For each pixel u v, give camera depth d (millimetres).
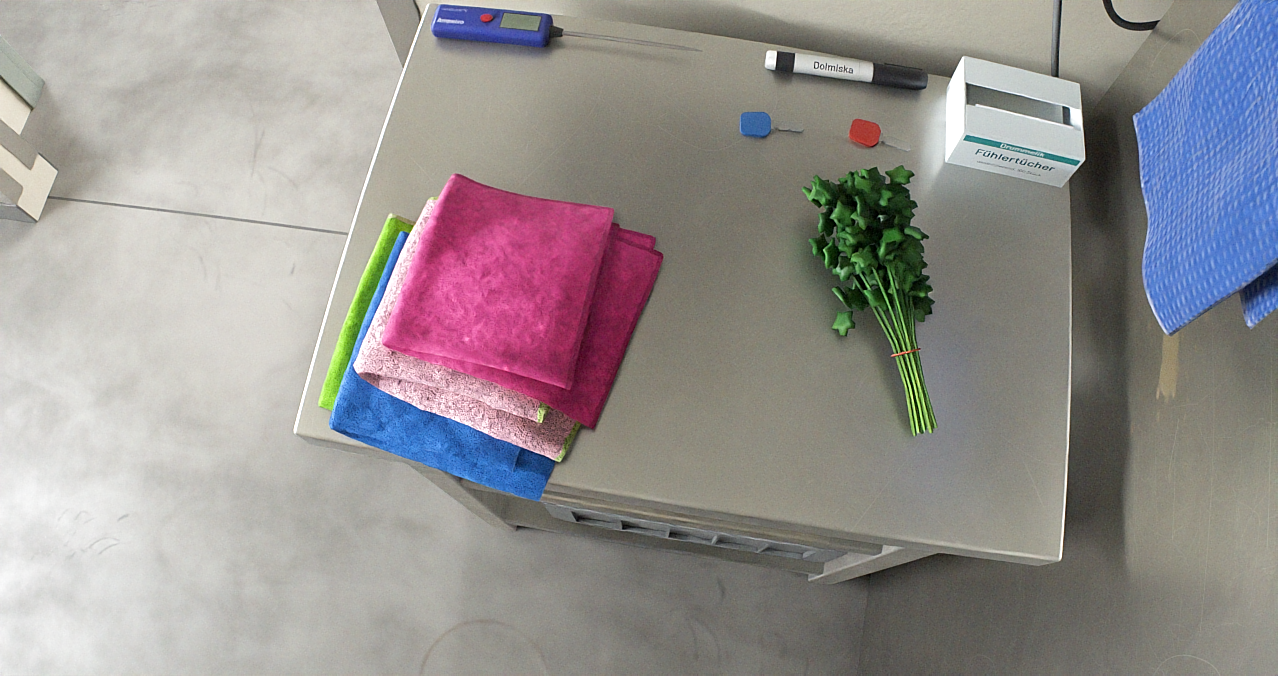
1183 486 506
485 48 742
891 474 633
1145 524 547
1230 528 443
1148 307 591
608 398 651
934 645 956
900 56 805
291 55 1761
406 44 920
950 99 712
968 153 687
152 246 1634
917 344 662
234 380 1552
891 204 638
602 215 685
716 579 1449
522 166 707
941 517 624
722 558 1304
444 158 710
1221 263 397
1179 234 439
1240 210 376
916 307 646
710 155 709
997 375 655
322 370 658
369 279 667
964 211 695
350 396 632
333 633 1422
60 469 1501
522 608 1436
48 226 1654
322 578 1449
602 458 638
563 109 723
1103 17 680
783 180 702
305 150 1690
